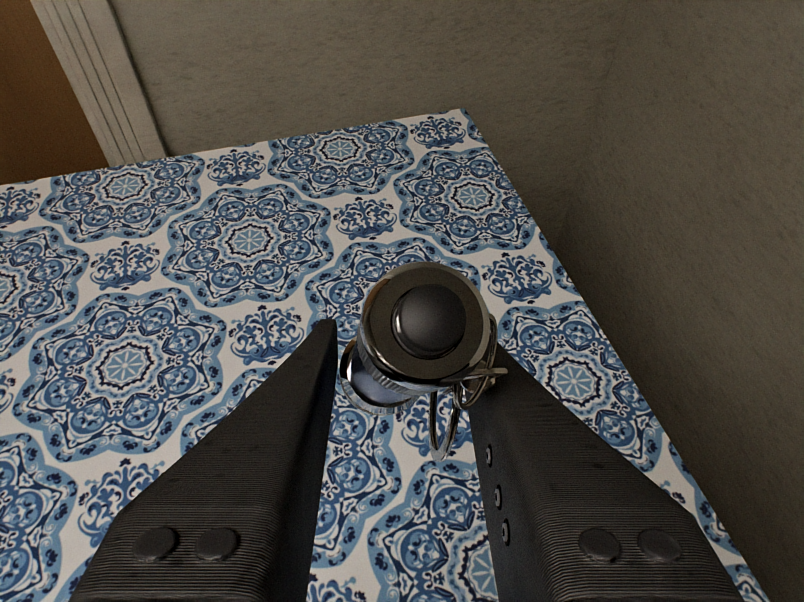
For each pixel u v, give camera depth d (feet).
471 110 3.018
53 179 1.910
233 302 1.597
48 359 1.480
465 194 1.875
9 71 2.282
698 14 2.374
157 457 1.320
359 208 1.832
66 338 1.520
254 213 1.816
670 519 0.223
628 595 0.193
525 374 0.342
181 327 1.544
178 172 1.935
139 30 2.313
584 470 0.251
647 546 0.208
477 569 1.177
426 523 1.232
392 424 1.374
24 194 1.864
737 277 2.455
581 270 3.785
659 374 3.158
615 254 3.348
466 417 1.386
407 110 2.918
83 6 2.152
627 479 0.245
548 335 1.534
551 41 2.831
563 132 3.296
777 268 2.242
